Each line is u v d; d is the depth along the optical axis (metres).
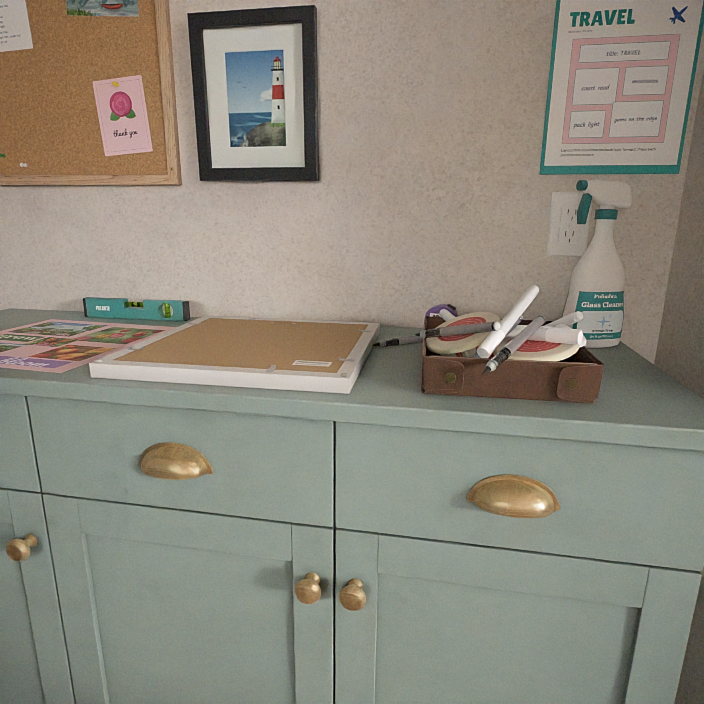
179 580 0.717
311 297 1.044
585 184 0.795
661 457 0.543
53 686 0.807
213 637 0.731
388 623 0.669
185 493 0.668
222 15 0.914
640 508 0.561
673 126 0.849
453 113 0.910
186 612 0.729
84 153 1.043
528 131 0.895
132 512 0.692
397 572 0.639
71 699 0.807
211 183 1.023
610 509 0.567
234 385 0.633
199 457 0.647
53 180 1.065
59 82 1.016
